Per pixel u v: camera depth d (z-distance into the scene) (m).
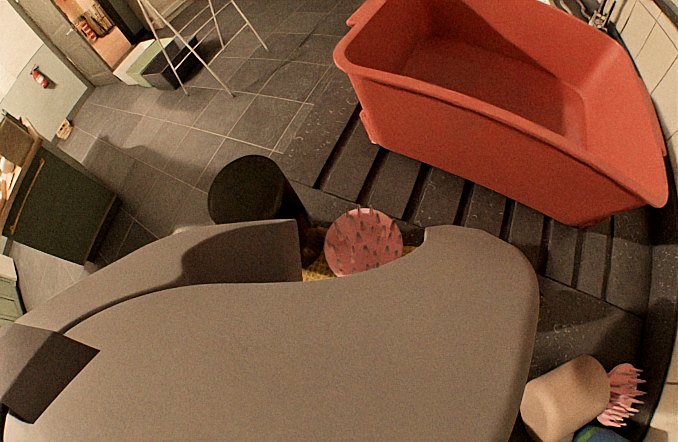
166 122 1.908
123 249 1.519
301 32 2.022
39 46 1.653
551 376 0.173
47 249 1.126
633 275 0.210
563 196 0.216
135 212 1.613
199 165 1.632
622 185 0.133
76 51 2.015
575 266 0.248
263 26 2.205
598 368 0.144
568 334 0.217
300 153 0.374
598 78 0.247
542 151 0.182
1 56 1.161
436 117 0.228
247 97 1.791
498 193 0.300
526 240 0.272
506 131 0.190
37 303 1.558
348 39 0.234
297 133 0.389
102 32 4.145
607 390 0.123
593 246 0.244
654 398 0.097
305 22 2.087
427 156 0.308
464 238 0.060
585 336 0.208
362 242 0.268
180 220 1.500
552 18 0.238
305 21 2.096
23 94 1.740
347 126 0.385
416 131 0.269
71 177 1.207
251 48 2.066
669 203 0.181
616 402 0.122
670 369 0.096
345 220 0.280
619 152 0.195
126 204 1.665
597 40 0.210
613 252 0.232
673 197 0.172
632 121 0.171
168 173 1.672
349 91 0.404
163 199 1.594
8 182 0.849
